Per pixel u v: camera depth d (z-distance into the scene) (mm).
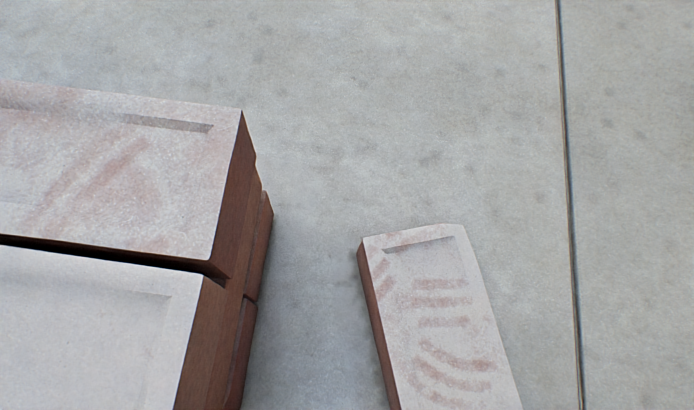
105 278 245
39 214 256
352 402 436
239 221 320
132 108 281
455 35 589
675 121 556
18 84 284
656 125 553
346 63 568
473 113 550
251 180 341
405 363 379
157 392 227
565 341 463
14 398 227
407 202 508
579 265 492
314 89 554
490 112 551
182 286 245
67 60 556
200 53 566
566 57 584
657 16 611
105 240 252
